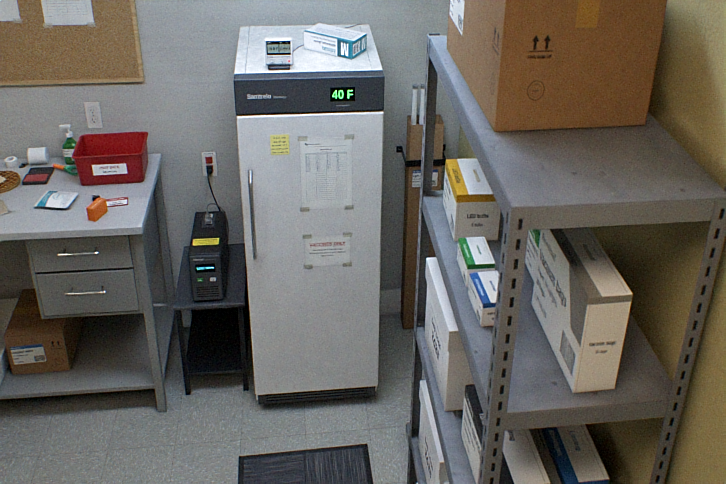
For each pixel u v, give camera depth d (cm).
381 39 360.1
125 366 365.1
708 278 151.9
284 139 302.7
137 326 389.5
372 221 324.5
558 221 141.5
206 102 362.0
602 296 156.1
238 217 390.7
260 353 346.6
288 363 351.2
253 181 309.0
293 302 337.0
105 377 358.5
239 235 395.3
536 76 161.0
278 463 338.1
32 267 320.1
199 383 378.6
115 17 337.7
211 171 373.1
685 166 154.5
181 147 370.1
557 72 161.3
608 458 212.4
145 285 330.7
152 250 363.0
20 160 359.2
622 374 171.9
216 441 348.2
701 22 156.6
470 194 208.6
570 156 156.7
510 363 154.6
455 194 210.4
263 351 346.3
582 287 158.5
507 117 164.1
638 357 176.7
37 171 350.2
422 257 249.0
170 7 340.6
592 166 153.3
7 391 349.0
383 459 342.6
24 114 352.6
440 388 229.8
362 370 358.8
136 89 354.7
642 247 187.0
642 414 166.3
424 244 246.9
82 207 326.1
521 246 142.5
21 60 340.2
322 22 352.8
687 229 165.2
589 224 142.7
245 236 319.5
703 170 153.3
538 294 186.2
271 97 294.6
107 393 370.9
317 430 355.6
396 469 338.2
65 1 331.7
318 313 341.3
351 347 352.0
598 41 159.6
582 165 153.6
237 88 291.2
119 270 325.9
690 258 164.4
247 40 325.8
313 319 342.4
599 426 218.0
